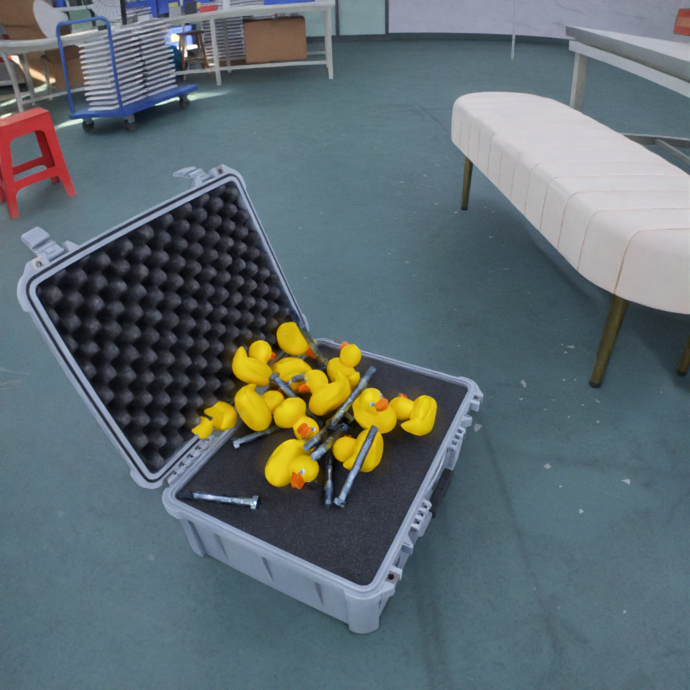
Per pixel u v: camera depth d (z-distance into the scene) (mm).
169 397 893
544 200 1291
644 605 824
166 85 3987
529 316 1570
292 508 847
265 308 1102
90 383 807
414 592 882
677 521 965
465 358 1409
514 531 975
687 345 1280
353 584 732
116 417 818
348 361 1049
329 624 837
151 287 899
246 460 932
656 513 987
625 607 827
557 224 1236
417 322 1555
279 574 831
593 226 1084
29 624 794
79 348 778
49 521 986
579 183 1202
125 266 837
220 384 1003
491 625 827
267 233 2093
